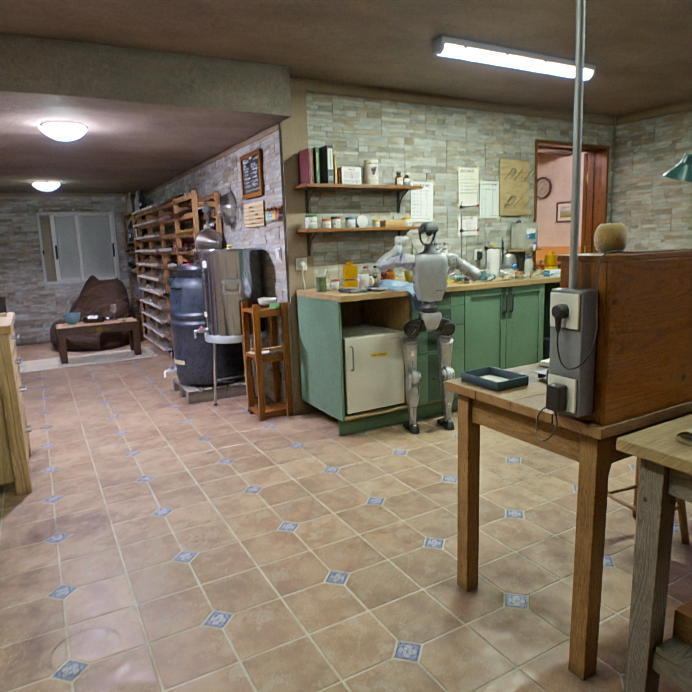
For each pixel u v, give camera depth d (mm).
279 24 2778
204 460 3251
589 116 5102
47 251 8236
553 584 1976
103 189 7410
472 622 1795
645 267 1362
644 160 5076
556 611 1830
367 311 4104
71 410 4367
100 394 4825
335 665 1632
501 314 4017
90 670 1638
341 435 3583
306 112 3767
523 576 2028
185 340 4440
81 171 5606
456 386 1821
